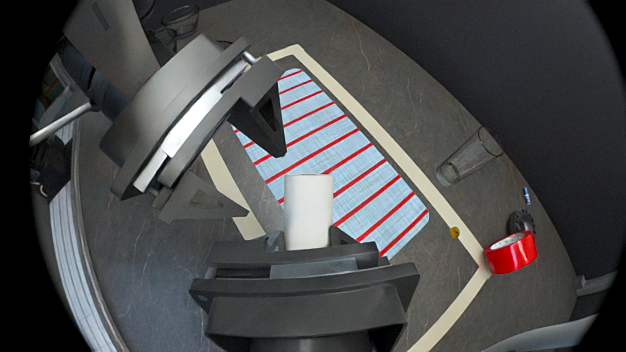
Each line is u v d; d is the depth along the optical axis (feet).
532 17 0.874
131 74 0.206
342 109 1.568
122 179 0.210
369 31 2.192
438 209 1.318
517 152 1.554
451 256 1.184
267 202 1.184
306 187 0.465
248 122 0.396
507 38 1.146
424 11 1.593
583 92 0.796
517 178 1.572
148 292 0.814
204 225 1.062
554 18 0.725
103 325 0.522
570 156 1.086
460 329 0.967
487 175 1.518
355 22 2.254
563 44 0.775
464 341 0.928
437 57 1.789
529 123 1.338
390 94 1.727
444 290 1.081
